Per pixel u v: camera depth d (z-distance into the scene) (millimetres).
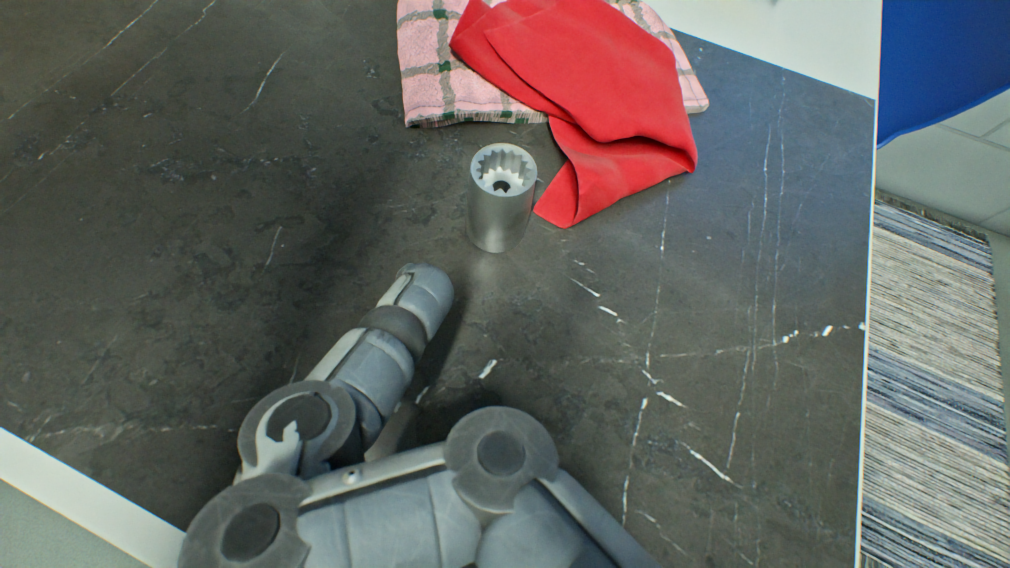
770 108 275
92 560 723
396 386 95
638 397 187
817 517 172
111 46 253
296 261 202
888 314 1052
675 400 188
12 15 257
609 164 217
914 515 854
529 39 253
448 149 239
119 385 172
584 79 238
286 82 251
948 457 908
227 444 166
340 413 80
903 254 1132
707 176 246
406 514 57
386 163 231
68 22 259
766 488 175
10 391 168
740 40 305
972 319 1062
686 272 216
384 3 290
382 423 92
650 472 174
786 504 173
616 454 176
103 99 235
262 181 220
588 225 224
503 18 257
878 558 815
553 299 204
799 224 236
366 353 93
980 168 1079
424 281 119
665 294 210
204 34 263
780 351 202
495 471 62
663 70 249
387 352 97
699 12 316
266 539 53
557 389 186
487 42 247
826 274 223
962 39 602
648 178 224
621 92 232
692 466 176
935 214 1208
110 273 192
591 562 52
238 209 212
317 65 259
